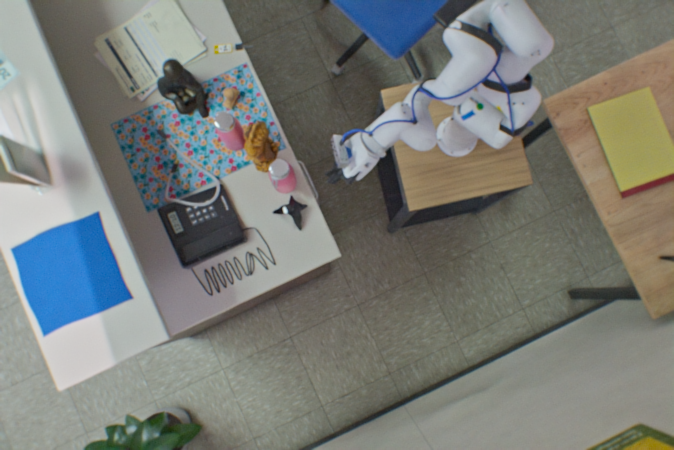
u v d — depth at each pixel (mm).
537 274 2635
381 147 1620
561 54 2747
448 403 2176
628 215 1918
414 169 1944
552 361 2076
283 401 2574
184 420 2420
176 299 1867
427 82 1566
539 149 2697
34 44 1641
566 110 1956
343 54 2627
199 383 2581
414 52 2746
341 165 1637
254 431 2559
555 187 2678
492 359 2523
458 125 1720
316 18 2764
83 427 2560
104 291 1564
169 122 1929
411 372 2588
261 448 2552
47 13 1970
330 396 2576
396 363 2592
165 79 1801
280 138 1923
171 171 1900
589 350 1995
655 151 1934
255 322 2611
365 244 2649
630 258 1903
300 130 2705
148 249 1884
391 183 2527
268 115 1931
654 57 1977
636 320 2079
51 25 1966
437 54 2745
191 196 1856
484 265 2639
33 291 1563
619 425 1323
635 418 1319
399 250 2646
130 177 1910
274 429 2561
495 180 1940
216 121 1702
